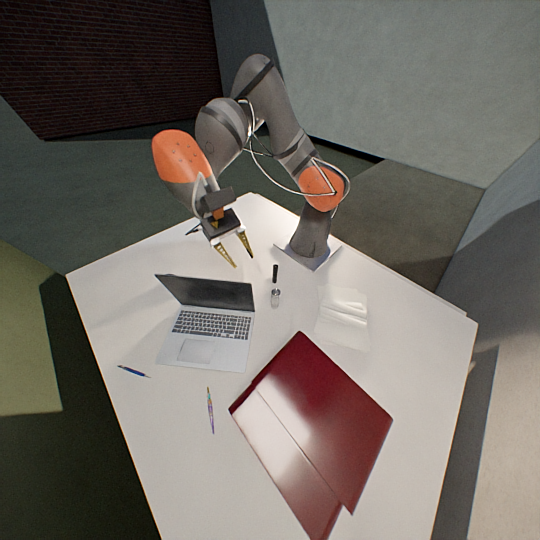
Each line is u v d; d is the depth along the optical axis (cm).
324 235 91.6
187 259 96.7
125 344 68.4
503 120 270.2
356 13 316.4
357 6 311.3
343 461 38.2
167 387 60.2
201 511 44.4
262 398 48.3
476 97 276.0
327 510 36.8
